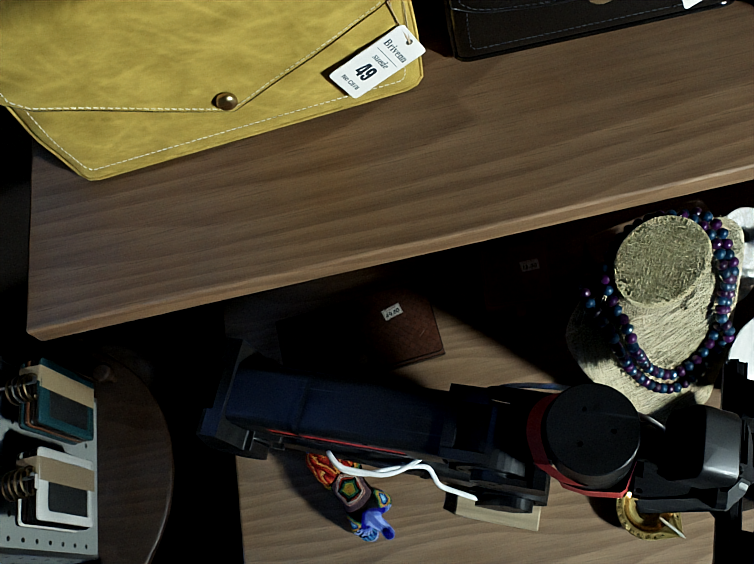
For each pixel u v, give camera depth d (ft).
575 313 2.218
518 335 2.889
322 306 3.064
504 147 1.622
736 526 1.712
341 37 1.503
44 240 1.717
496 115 1.656
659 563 2.513
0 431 2.614
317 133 1.712
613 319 2.195
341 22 1.448
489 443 1.824
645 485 1.742
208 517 3.455
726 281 2.213
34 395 2.549
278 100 1.632
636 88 1.627
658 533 2.474
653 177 1.541
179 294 1.609
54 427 2.607
